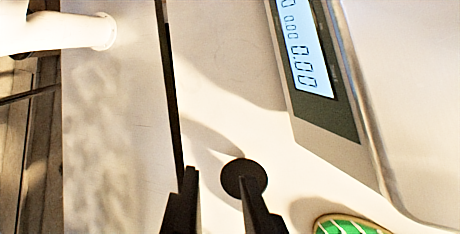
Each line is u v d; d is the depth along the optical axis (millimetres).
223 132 294
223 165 289
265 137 268
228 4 315
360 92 139
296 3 205
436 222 115
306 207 238
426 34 126
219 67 310
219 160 292
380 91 132
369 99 135
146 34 466
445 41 122
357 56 140
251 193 74
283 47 227
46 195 1366
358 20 142
